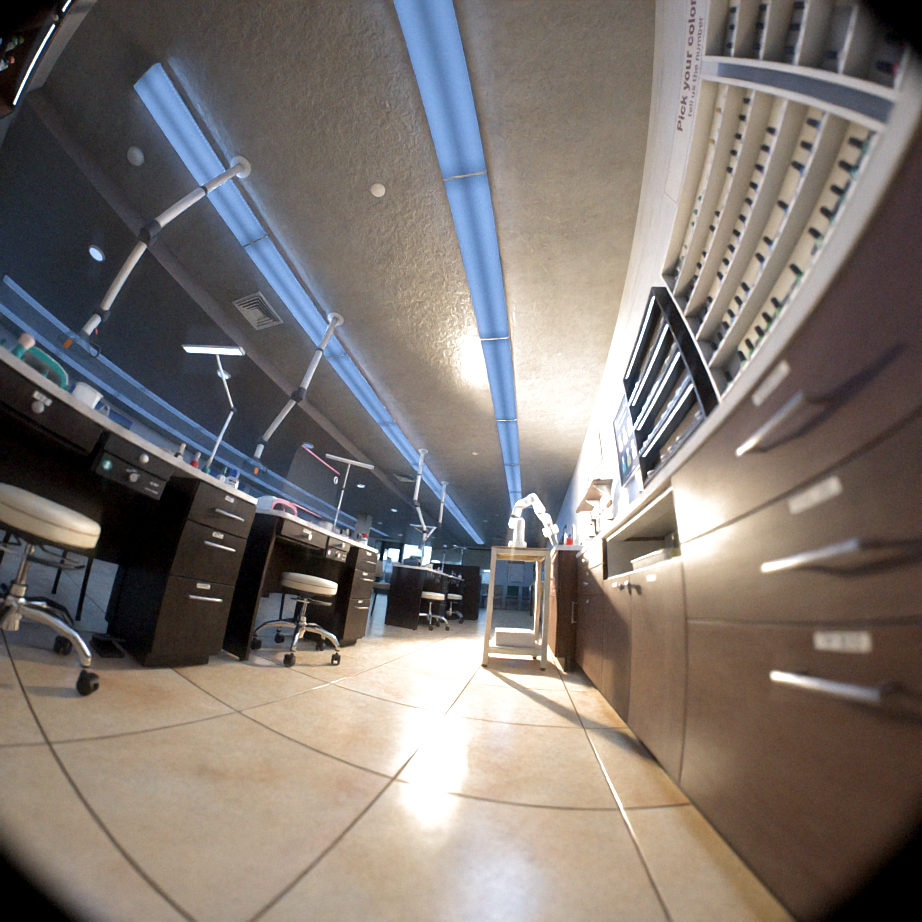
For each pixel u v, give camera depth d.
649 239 1.259
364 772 0.522
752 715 0.252
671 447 1.146
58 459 0.665
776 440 0.307
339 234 1.667
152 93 0.691
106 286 1.708
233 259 1.799
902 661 0.089
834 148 0.220
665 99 0.710
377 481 5.438
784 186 0.389
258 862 0.198
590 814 0.384
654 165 0.994
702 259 0.833
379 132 1.121
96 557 0.772
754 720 0.245
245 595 1.219
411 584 3.437
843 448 0.196
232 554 1.076
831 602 0.187
